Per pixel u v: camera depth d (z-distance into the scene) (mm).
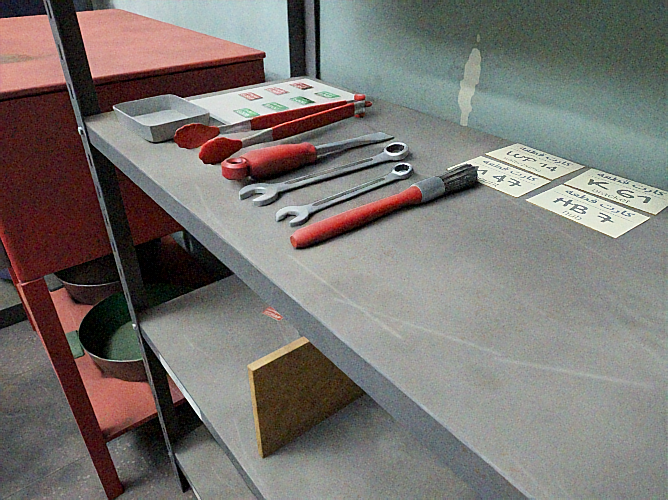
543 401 286
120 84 792
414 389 294
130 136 657
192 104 696
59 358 923
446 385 297
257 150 530
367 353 319
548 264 403
